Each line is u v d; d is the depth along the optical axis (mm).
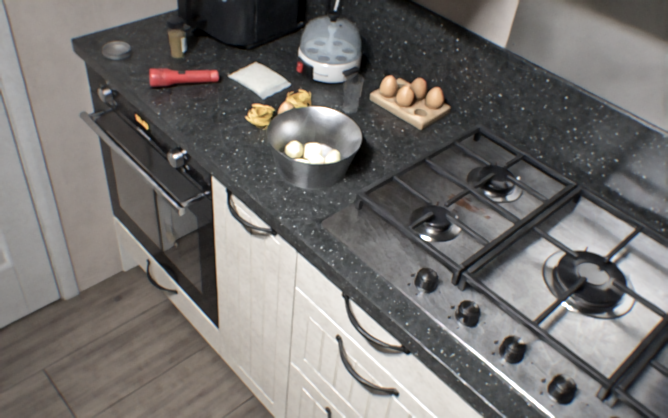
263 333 1607
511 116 1504
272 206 1301
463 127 1569
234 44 1717
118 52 1678
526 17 1384
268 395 1751
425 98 1610
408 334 1095
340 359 1357
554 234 1302
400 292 1161
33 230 1980
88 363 2040
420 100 1601
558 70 1378
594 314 1150
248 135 1470
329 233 1257
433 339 1090
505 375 1042
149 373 2032
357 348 1285
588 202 1387
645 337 1071
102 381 1998
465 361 1062
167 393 1986
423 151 1482
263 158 1413
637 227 1276
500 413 997
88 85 1832
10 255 1971
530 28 1388
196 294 1850
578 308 1157
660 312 1116
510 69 1454
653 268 1254
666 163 1272
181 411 1946
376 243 1239
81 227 2094
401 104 1566
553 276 1207
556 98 1396
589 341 1108
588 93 1342
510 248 1261
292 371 1567
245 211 1409
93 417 1908
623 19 1232
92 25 1742
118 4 1762
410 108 1571
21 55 1652
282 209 1297
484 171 1399
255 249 1448
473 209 1338
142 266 2131
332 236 1252
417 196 1296
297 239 1246
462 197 1309
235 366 1853
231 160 1398
